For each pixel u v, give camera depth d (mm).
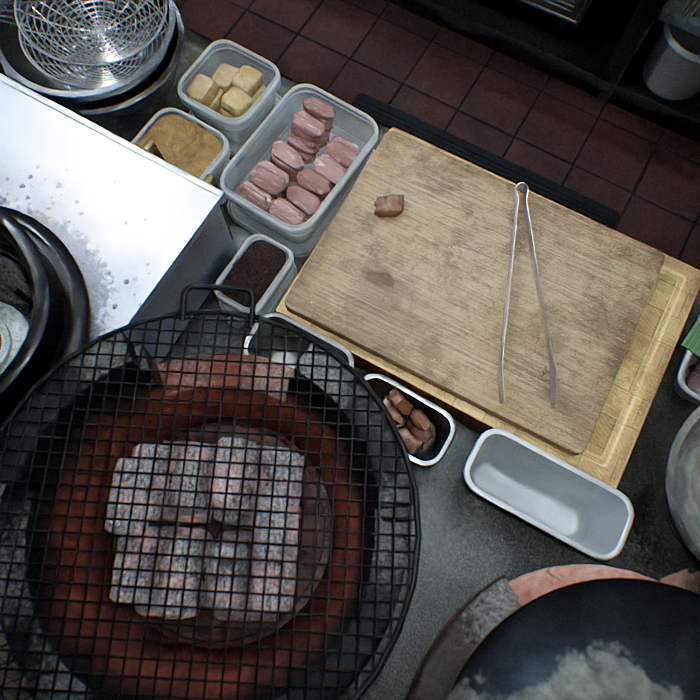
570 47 1998
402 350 860
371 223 920
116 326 772
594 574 652
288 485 588
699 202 1920
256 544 574
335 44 2094
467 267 899
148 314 811
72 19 992
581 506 857
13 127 860
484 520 874
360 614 592
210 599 617
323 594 683
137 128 1067
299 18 2126
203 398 726
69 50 1008
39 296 713
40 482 589
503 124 2002
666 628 519
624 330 872
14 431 607
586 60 1982
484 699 515
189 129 974
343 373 627
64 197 827
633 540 867
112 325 773
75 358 631
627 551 863
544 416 834
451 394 860
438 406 863
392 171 947
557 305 882
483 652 544
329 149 987
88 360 629
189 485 650
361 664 580
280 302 906
